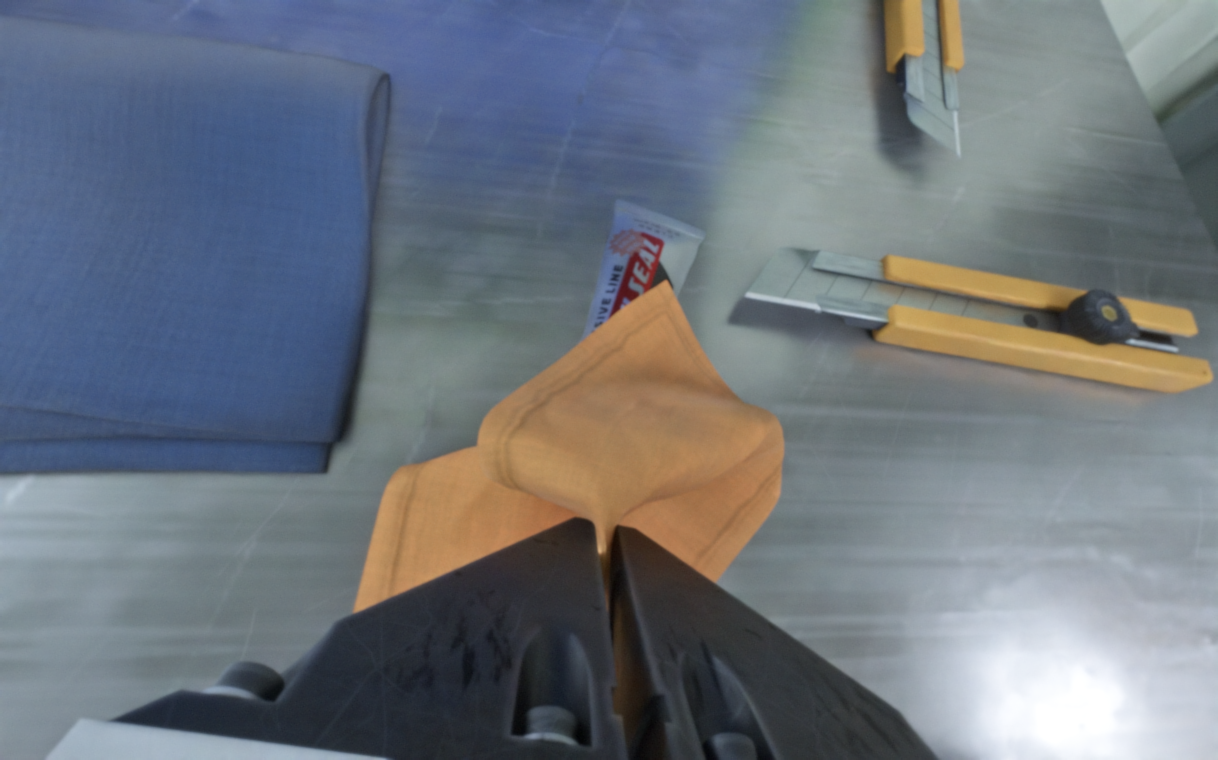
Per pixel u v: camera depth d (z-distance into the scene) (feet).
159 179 0.577
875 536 0.611
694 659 0.227
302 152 0.599
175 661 0.462
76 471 0.498
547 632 0.221
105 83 0.567
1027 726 0.568
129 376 0.516
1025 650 0.596
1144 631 0.628
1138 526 0.676
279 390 0.538
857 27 0.924
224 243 0.577
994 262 0.789
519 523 0.502
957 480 0.654
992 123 0.898
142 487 0.503
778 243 0.732
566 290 0.651
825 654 0.557
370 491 0.536
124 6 0.681
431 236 0.645
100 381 0.510
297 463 0.527
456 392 0.585
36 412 0.496
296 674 0.166
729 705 0.208
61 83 0.561
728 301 0.686
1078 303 0.686
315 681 0.165
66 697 0.442
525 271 0.650
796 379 0.664
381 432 0.557
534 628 0.219
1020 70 0.962
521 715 0.186
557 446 0.346
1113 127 0.951
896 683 0.560
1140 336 0.762
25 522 0.478
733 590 0.563
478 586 0.242
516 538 0.508
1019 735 0.563
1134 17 2.760
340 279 0.591
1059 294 0.719
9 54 0.559
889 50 0.893
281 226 0.593
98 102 0.565
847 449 0.643
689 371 0.595
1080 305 0.684
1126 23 2.788
